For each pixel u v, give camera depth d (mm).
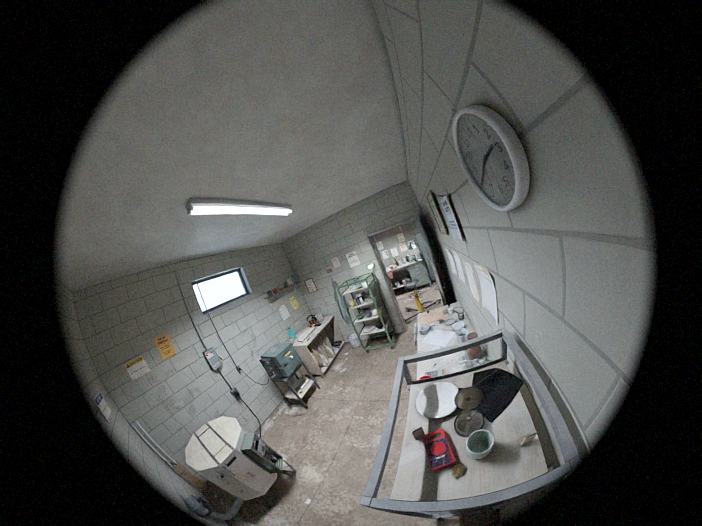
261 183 1198
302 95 565
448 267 2048
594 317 96
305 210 2379
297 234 3621
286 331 3063
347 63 443
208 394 1320
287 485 707
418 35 187
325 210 2809
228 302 2302
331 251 3440
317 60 389
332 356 3159
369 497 142
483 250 663
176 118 298
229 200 1148
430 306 3833
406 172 2316
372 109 829
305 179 1486
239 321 2264
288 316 3254
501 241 460
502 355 485
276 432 1531
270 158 957
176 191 670
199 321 1674
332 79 521
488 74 139
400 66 424
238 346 2074
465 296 1422
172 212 799
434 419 404
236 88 362
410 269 5122
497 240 489
